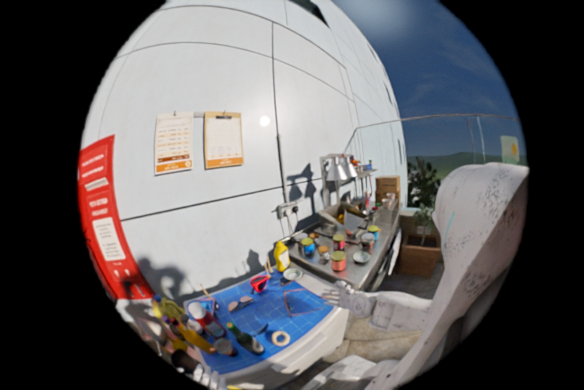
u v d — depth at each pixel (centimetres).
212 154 63.1
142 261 28.1
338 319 40.5
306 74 117.5
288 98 101.9
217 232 65.7
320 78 134.2
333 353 46.2
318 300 46.2
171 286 37.8
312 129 121.9
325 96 138.9
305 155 115.3
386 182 135.1
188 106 51.3
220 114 64.4
